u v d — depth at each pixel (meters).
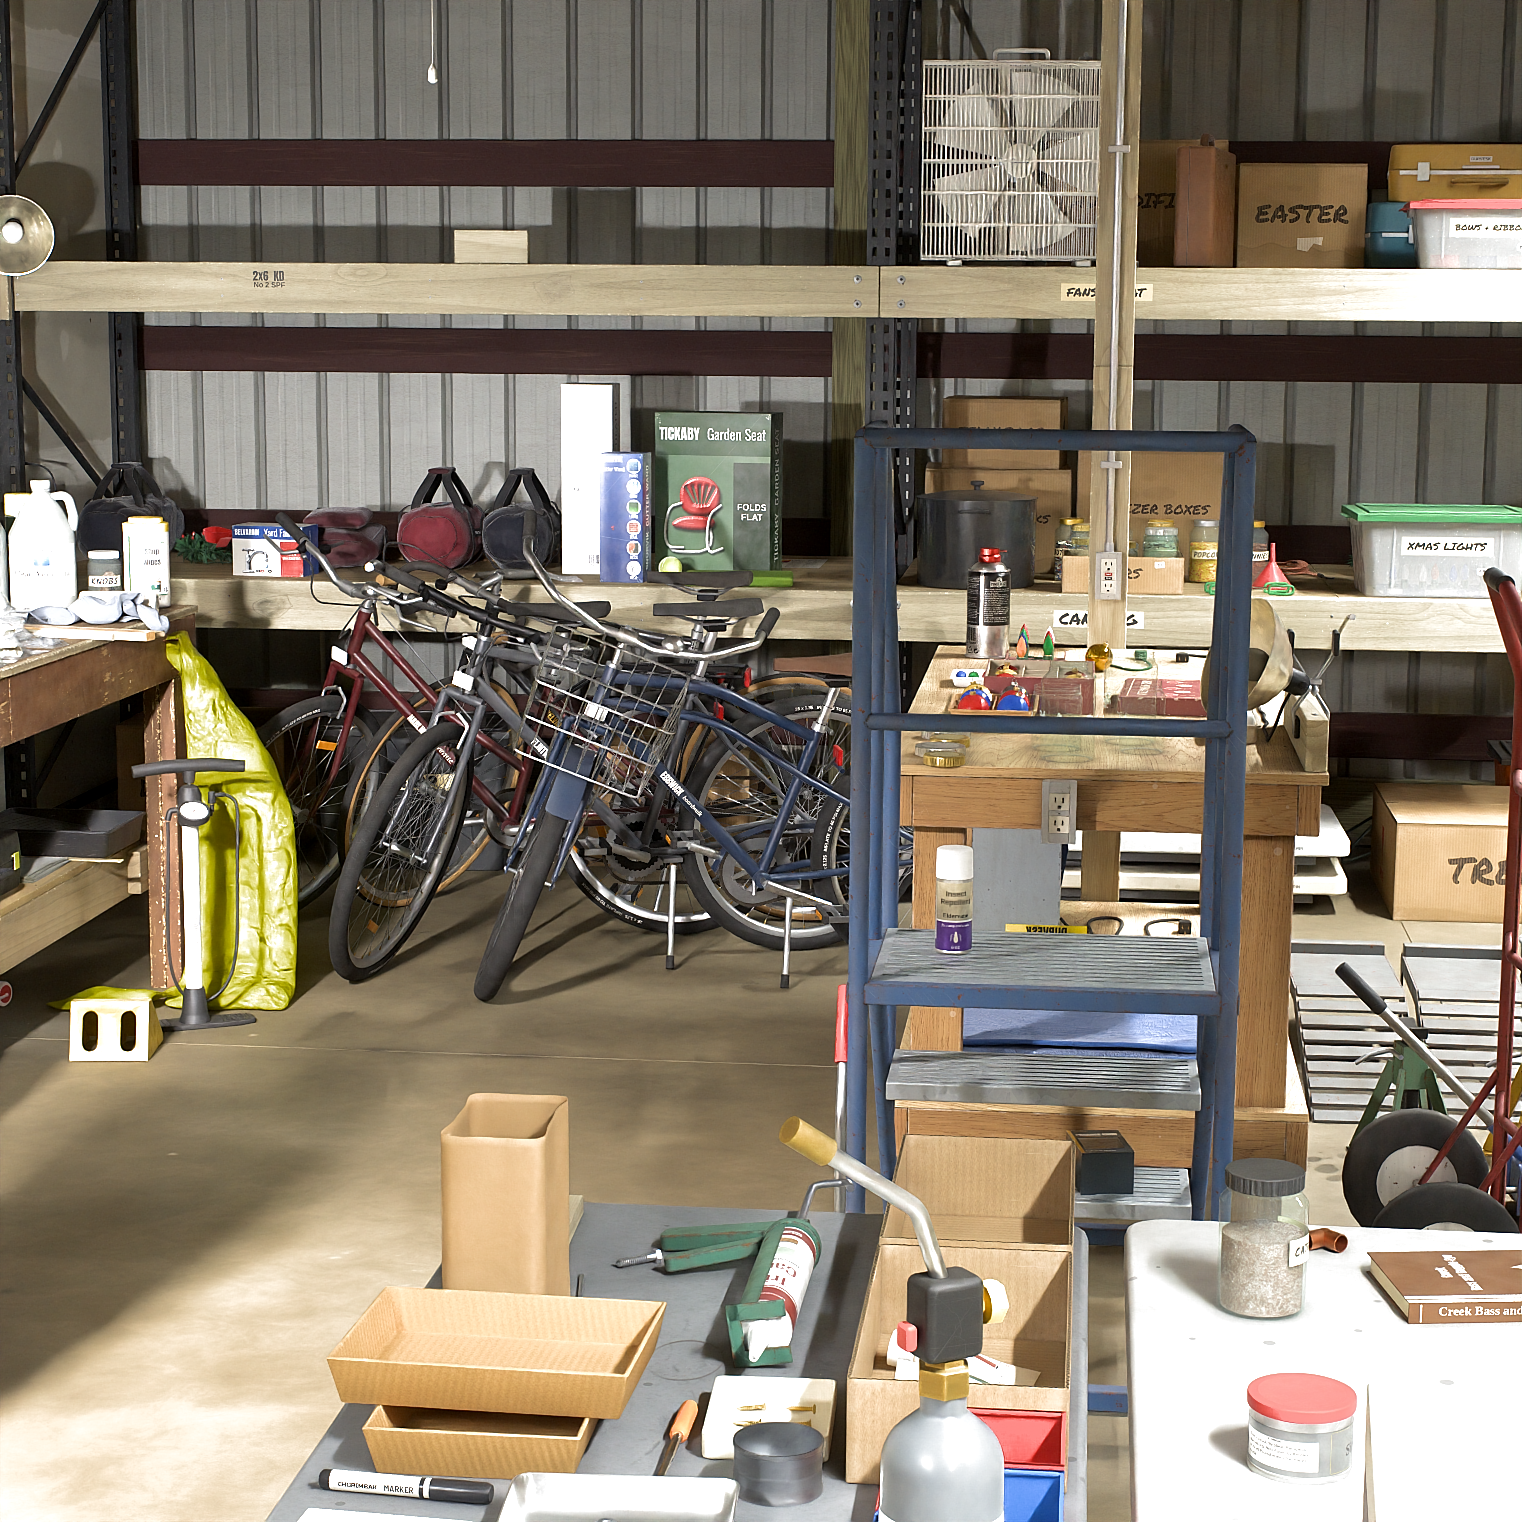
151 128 9.137
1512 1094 5.601
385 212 9.116
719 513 8.156
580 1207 2.849
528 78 8.985
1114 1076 4.387
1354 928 7.710
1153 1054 5.202
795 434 9.069
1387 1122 5.037
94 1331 4.633
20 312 8.363
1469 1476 1.824
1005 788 4.922
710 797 8.396
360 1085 6.097
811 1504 2.181
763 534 8.134
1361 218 8.137
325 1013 6.710
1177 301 7.596
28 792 8.192
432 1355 2.361
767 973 7.143
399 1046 6.418
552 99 8.986
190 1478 4.058
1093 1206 4.558
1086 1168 4.582
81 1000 6.294
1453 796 8.184
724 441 8.121
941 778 4.931
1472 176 8.027
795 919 7.736
